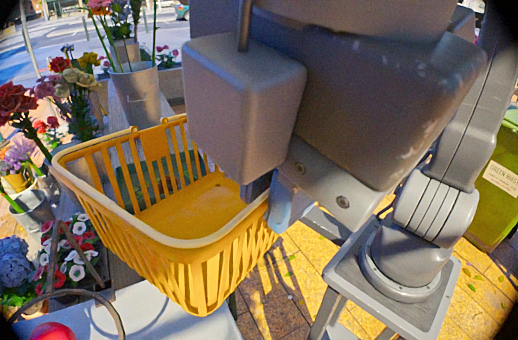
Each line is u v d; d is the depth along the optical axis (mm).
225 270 127
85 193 124
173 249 94
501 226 1292
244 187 137
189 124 85
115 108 1247
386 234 357
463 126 254
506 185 1217
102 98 2895
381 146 59
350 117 62
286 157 89
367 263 387
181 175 249
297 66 63
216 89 63
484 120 239
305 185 87
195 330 353
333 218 527
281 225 133
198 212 236
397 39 54
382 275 367
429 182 302
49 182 1310
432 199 291
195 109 77
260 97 57
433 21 53
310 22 54
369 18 50
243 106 58
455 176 278
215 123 71
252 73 57
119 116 1164
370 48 51
